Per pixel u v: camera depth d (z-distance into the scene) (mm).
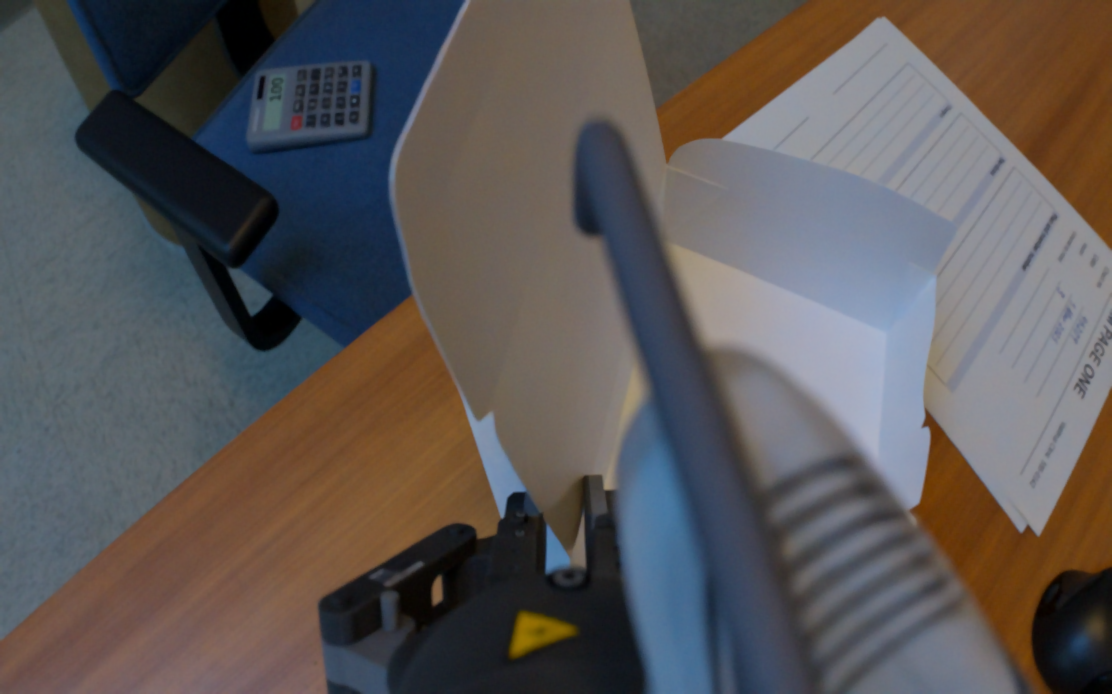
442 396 402
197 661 340
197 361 1237
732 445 60
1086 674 316
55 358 1233
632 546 75
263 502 375
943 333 422
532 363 221
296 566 362
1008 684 75
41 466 1147
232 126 843
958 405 402
